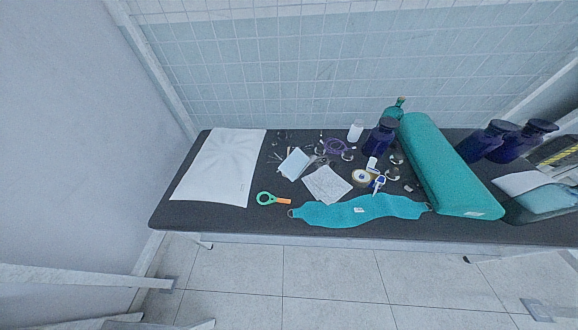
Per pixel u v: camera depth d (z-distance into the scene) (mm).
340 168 785
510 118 1030
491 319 804
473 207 538
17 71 488
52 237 565
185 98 1046
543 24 633
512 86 881
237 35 771
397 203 645
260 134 882
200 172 694
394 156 777
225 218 645
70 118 608
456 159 665
